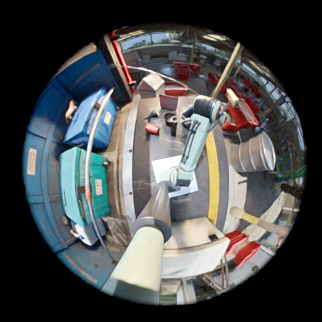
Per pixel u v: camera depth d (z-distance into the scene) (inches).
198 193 25.11
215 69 85.14
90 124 16.69
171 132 25.72
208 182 25.50
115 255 14.75
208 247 9.41
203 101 5.60
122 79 17.86
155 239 2.18
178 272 7.61
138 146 27.86
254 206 46.68
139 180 26.30
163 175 18.66
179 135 27.96
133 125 29.14
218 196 24.40
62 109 9.58
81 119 13.96
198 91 66.17
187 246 11.41
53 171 10.87
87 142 20.33
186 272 7.44
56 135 11.14
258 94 40.18
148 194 25.57
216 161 26.10
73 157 12.33
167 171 18.76
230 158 54.93
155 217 3.26
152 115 28.00
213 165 25.95
